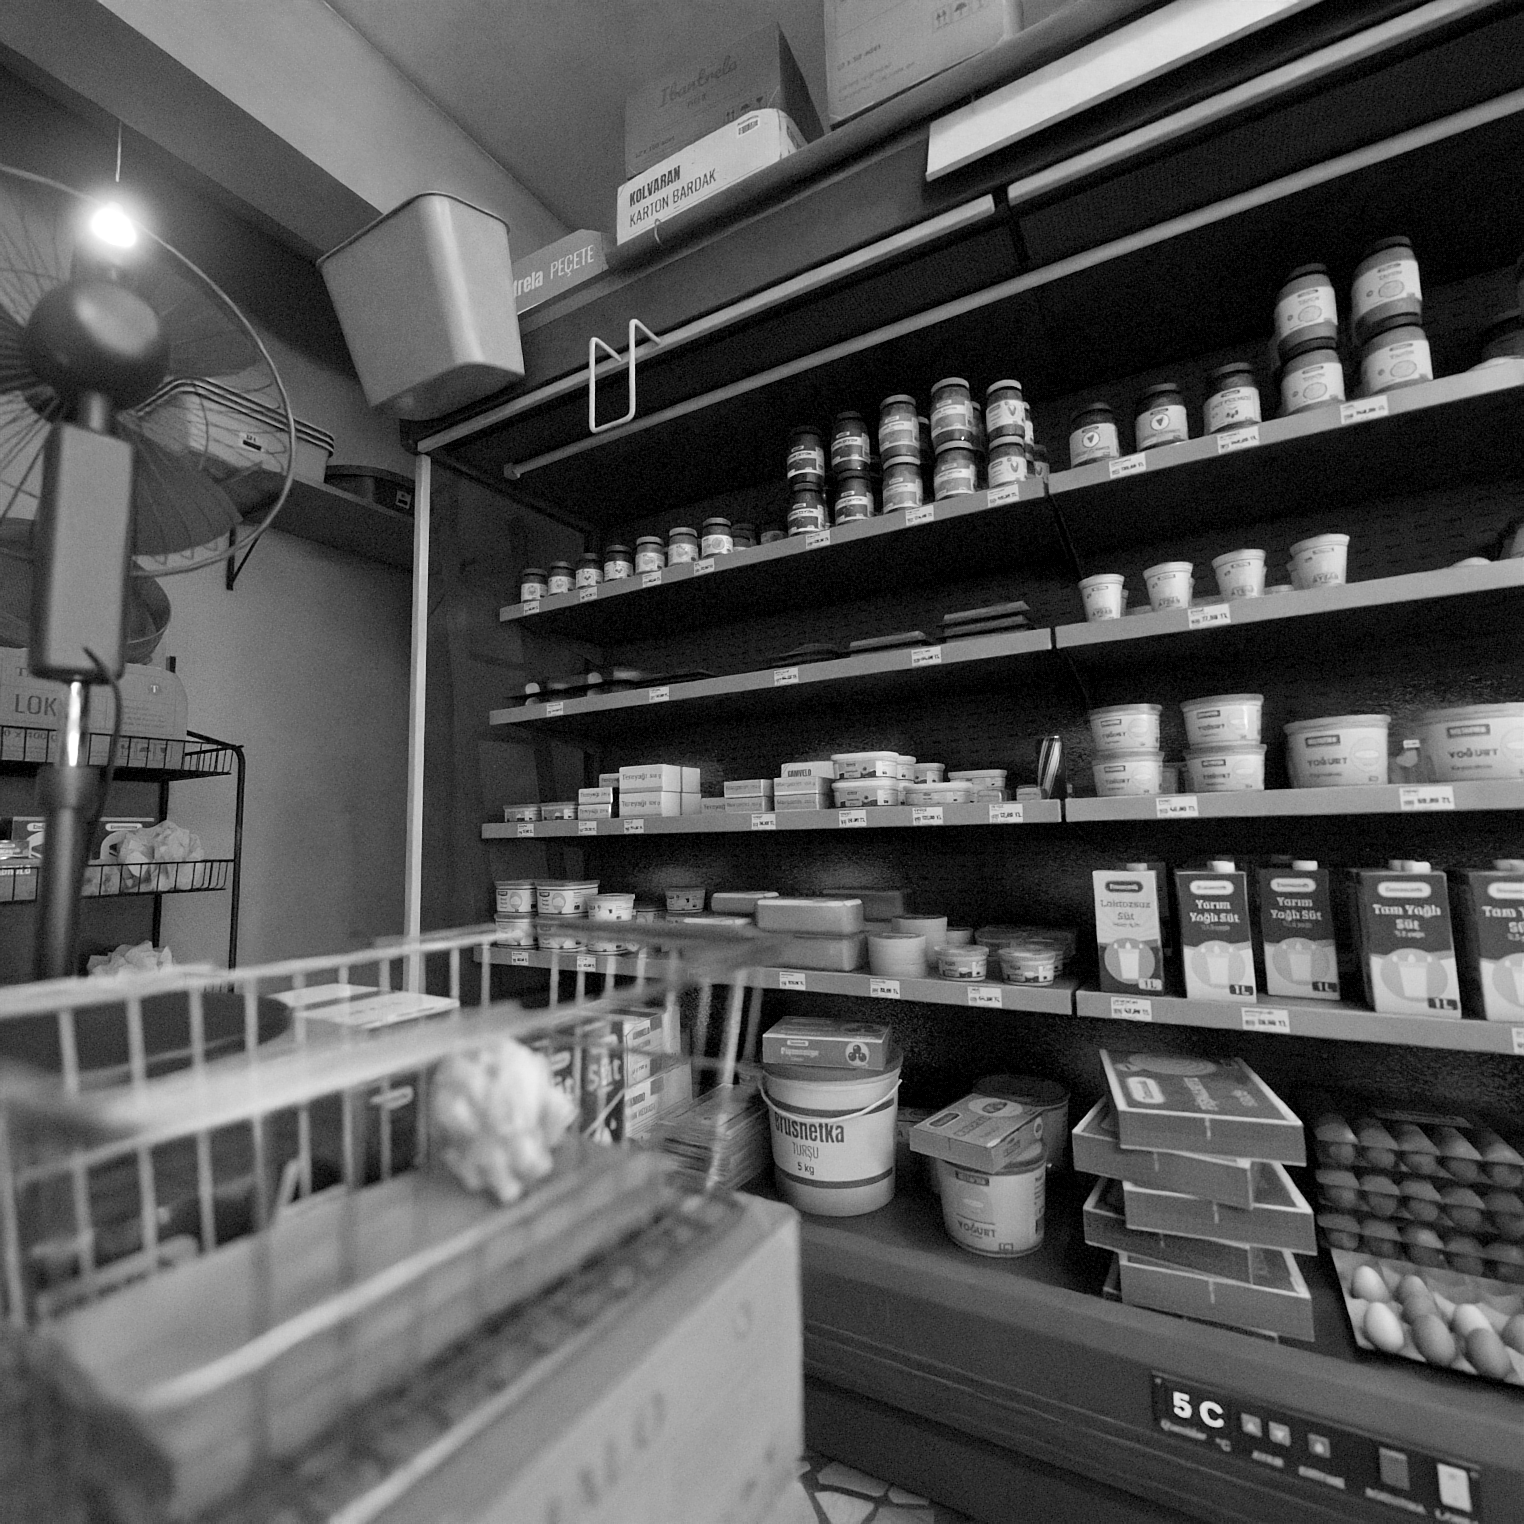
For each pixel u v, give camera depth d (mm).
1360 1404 842
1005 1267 1204
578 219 2495
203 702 2257
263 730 2396
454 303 1517
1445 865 1378
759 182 1354
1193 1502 905
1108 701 1681
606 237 1781
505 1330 374
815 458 1681
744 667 2167
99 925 1986
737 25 1911
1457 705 1387
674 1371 380
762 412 1832
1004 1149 1223
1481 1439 792
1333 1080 1433
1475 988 1032
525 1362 355
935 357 1636
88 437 778
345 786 2612
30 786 1889
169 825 1883
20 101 1993
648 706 1878
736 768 2154
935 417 1534
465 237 1519
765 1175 1551
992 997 1293
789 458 1700
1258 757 1189
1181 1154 1016
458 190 2145
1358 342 1271
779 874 2058
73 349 758
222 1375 229
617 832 1760
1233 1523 889
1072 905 1685
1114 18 1088
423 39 1926
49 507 754
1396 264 1169
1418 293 1164
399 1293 353
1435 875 1037
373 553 2693
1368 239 1334
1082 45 1130
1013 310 1494
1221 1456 891
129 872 1792
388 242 1532
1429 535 1426
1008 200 1248
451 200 1491
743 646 2175
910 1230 1323
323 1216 428
